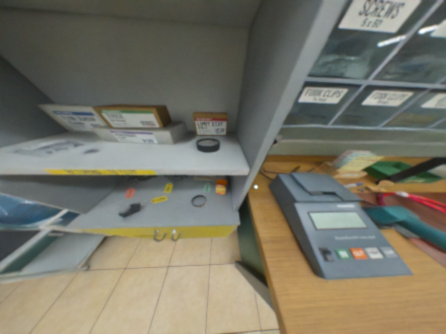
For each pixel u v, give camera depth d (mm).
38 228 552
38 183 294
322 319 171
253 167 196
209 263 758
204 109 348
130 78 280
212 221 395
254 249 464
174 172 209
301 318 171
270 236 271
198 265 748
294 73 90
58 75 271
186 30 221
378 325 169
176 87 299
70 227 359
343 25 149
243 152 269
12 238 501
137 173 207
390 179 420
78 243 750
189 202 460
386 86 220
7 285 640
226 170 208
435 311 182
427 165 351
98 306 590
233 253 812
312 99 224
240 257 793
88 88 294
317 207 273
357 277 195
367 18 145
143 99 320
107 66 261
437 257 246
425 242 272
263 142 150
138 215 403
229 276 707
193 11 184
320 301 187
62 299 605
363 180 480
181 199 472
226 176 619
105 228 372
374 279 212
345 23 148
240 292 652
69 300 603
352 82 203
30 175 281
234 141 333
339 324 168
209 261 767
